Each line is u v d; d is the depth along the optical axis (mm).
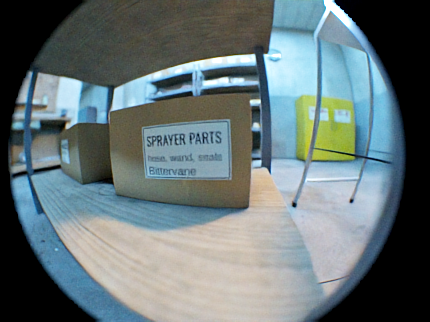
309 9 1164
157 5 262
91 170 354
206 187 239
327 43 1685
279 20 1761
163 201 257
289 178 1109
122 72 693
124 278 81
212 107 222
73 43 283
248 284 83
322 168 1377
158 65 699
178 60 670
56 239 256
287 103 2259
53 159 1371
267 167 583
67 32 207
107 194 279
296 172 1299
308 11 1226
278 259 107
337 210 466
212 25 396
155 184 255
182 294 75
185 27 402
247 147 220
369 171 945
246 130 218
